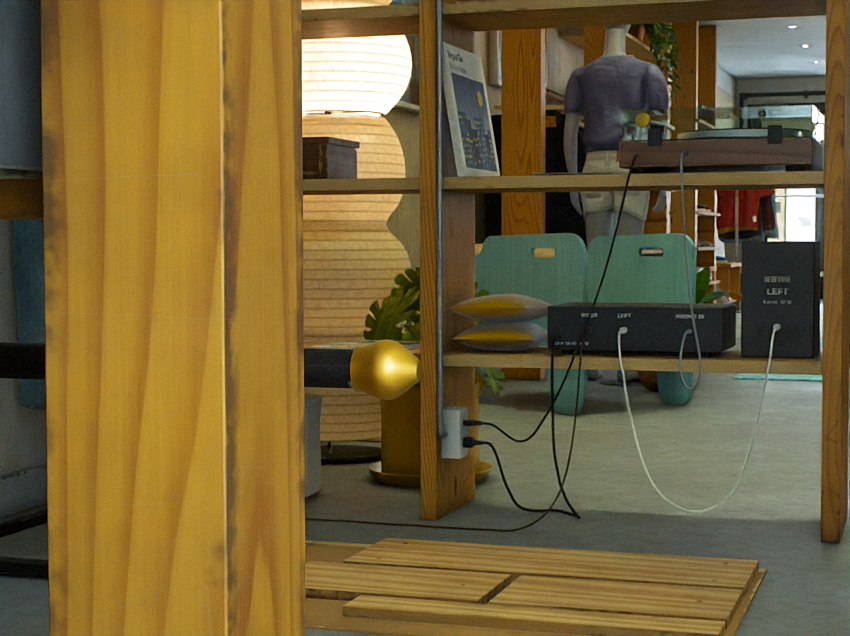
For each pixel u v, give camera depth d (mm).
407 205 6532
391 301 4112
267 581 558
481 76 3845
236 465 532
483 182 3559
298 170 580
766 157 3361
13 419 3757
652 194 10682
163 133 525
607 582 2869
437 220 3581
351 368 620
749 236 15003
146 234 529
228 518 527
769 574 3037
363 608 2678
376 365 614
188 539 530
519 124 7258
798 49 14558
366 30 3839
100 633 543
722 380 7267
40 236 3542
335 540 3395
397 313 4191
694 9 3505
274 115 558
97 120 533
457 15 3588
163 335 529
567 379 5821
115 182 532
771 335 3468
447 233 3681
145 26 526
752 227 14773
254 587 548
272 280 559
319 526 3563
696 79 11877
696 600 2724
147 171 528
